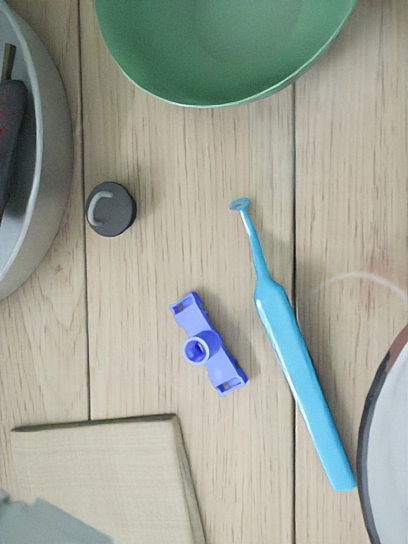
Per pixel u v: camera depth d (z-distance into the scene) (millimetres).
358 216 228
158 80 232
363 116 225
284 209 242
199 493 273
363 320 230
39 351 314
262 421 254
